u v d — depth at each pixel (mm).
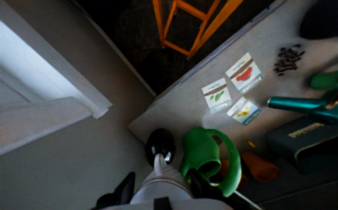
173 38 969
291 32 221
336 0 163
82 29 589
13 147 131
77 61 365
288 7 204
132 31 957
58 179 152
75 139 204
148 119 323
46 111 184
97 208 57
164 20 915
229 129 329
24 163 135
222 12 318
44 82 238
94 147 225
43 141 164
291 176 319
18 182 123
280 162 361
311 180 289
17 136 136
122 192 74
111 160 239
